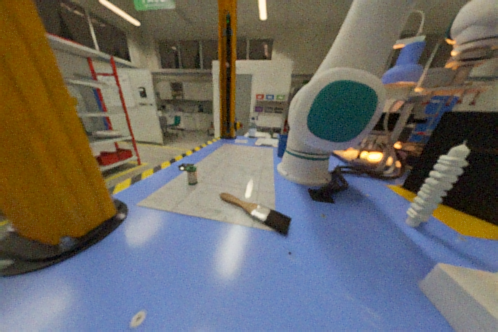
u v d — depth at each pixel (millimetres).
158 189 443
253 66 3646
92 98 4184
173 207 367
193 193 432
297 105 358
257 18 4935
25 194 204
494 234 341
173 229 304
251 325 174
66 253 235
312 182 520
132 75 3220
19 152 189
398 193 504
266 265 244
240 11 4951
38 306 180
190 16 5281
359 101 294
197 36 5479
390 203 443
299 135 376
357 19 289
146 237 282
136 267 229
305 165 524
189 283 213
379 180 603
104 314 176
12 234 254
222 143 1098
